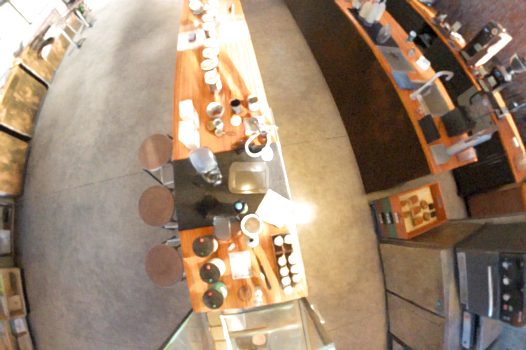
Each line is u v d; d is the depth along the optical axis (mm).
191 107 909
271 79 2220
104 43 2620
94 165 1923
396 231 1369
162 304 1527
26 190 1812
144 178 1880
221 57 1195
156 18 2735
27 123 1905
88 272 1567
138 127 2053
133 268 1617
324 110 2101
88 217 1746
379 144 1479
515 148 1047
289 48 2391
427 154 945
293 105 2114
